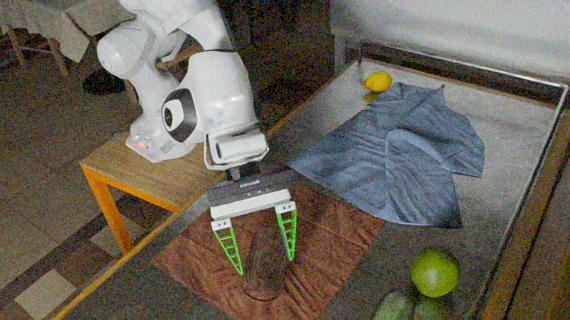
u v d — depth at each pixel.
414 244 0.754
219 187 0.610
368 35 1.615
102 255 2.084
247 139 0.612
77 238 2.177
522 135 0.954
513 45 1.335
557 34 1.247
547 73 1.328
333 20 1.658
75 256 2.091
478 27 1.366
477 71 1.475
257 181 0.620
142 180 1.231
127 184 1.235
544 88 1.371
